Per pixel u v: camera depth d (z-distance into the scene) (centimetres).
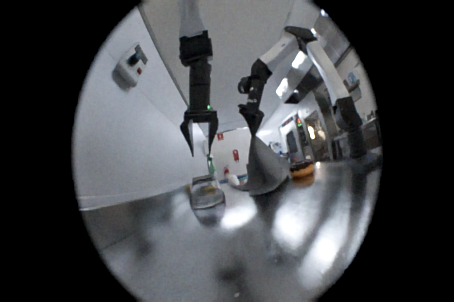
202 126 398.4
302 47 12.0
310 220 6.1
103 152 5.8
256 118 30.0
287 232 6.8
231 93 247.7
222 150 293.7
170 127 43.3
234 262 5.4
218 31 78.5
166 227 12.4
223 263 5.4
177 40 71.8
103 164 5.6
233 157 290.7
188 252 6.9
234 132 303.8
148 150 24.2
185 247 7.8
